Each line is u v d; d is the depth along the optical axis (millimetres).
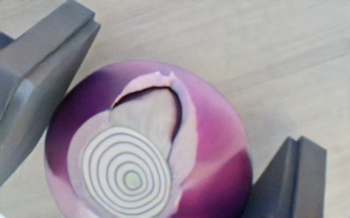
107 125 128
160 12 154
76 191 128
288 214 112
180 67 141
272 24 149
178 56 153
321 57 147
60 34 129
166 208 119
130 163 124
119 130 126
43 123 146
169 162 121
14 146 127
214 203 123
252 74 150
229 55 151
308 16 147
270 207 117
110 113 130
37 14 160
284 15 148
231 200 127
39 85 116
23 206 162
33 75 116
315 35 147
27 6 160
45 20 131
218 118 129
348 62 146
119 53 156
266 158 150
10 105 114
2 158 123
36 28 127
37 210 161
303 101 148
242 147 131
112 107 132
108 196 125
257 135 150
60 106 141
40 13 160
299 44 148
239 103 151
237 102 151
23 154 144
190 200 120
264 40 149
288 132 149
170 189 119
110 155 126
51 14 134
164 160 121
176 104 130
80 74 158
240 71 151
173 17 153
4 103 112
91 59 158
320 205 115
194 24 153
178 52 153
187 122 125
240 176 129
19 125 120
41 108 132
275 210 113
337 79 146
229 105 135
